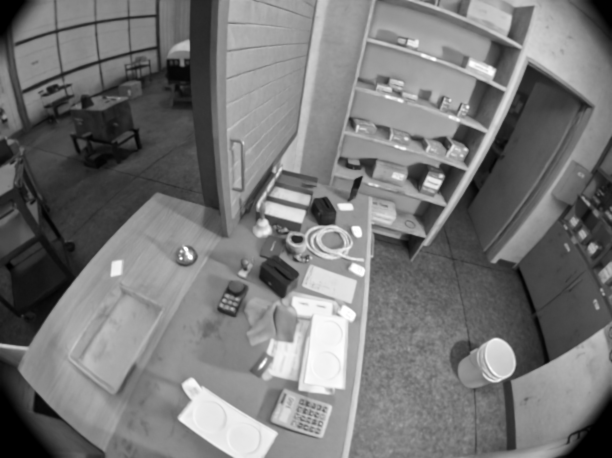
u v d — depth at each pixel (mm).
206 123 808
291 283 779
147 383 507
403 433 1131
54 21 2761
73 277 1362
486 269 2333
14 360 596
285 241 992
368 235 1100
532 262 2069
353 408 558
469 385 1343
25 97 2975
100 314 589
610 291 1051
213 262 866
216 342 651
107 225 2009
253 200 1125
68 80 4066
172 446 397
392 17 1274
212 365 596
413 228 2108
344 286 875
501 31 952
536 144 1864
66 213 1990
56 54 3335
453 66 1180
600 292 1083
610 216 1151
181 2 6478
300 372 625
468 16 981
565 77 1080
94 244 1812
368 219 1186
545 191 1717
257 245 962
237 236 981
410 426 1166
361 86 1468
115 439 354
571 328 1271
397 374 1452
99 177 2528
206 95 737
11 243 901
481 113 1456
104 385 430
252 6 562
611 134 1110
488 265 2385
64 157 2755
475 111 1522
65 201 2112
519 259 2296
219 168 735
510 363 1217
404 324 1764
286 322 718
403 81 1542
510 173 2291
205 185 1003
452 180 1789
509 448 904
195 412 407
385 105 1689
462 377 1396
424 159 1885
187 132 3692
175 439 415
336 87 1697
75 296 623
